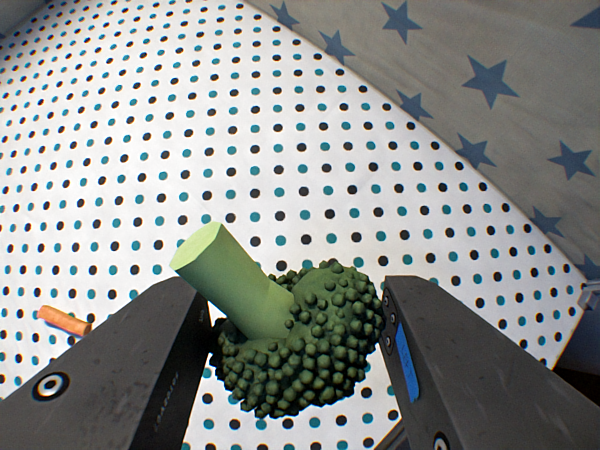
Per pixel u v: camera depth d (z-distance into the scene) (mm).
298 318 89
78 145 391
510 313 347
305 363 76
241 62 423
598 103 204
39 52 434
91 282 348
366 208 375
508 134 307
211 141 393
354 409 321
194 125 398
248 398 80
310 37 422
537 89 242
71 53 432
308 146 393
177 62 423
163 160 386
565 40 191
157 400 58
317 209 374
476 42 254
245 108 405
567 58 200
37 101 409
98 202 372
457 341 70
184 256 78
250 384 81
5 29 438
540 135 275
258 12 448
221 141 393
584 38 179
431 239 367
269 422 316
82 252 356
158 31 439
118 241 360
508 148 321
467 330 74
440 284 355
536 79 235
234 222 368
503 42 234
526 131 285
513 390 55
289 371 78
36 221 364
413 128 402
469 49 266
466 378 60
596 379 647
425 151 395
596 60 183
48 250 355
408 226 371
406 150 394
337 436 313
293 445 310
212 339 97
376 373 331
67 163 384
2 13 420
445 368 63
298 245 363
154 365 63
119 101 407
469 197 381
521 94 259
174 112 403
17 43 441
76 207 370
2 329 328
